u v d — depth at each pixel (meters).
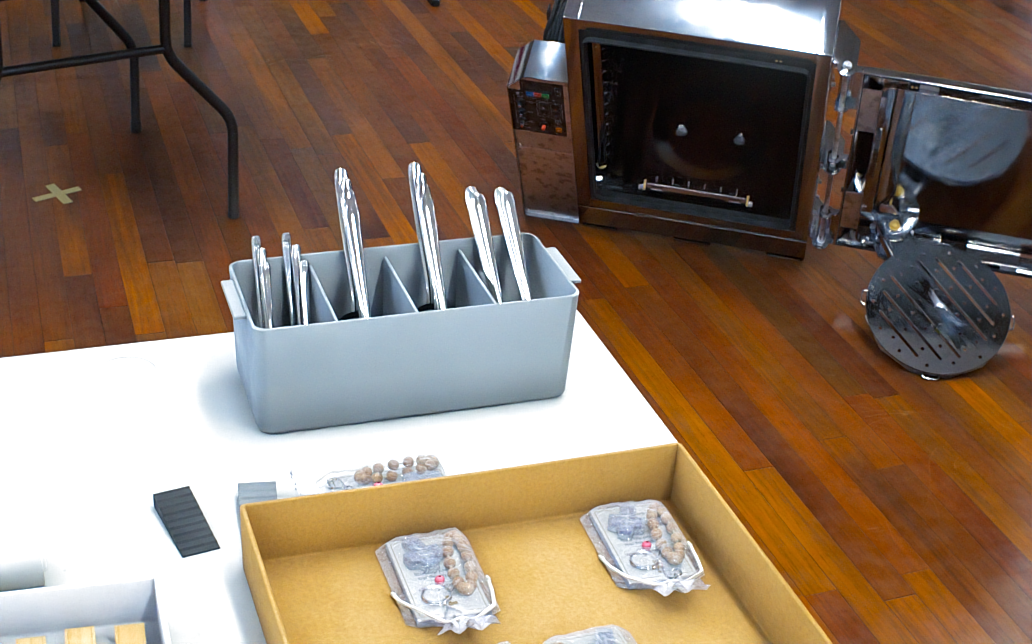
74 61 3.107
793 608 1.106
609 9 2.910
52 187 3.566
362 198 3.600
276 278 1.433
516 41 4.674
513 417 1.412
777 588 1.128
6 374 1.422
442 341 1.368
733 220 3.344
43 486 1.270
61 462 1.303
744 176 3.443
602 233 3.507
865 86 2.869
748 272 3.376
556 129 3.251
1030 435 2.840
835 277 3.381
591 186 3.385
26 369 1.433
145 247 3.317
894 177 3.118
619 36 2.920
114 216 3.445
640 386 2.923
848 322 3.198
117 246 3.314
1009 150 2.957
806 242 3.362
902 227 3.197
